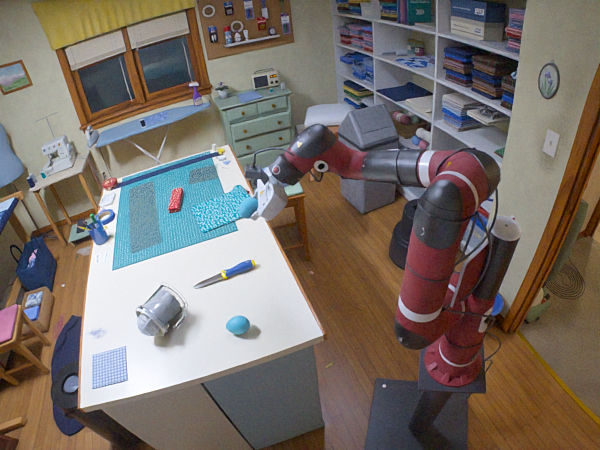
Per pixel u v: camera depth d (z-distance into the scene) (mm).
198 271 1323
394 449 1467
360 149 2552
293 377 1198
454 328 963
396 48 2735
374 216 2903
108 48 2580
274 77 3178
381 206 2970
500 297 1826
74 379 1281
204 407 1129
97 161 3138
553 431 1368
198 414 1147
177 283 1282
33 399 1763
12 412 1697
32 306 2258
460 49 1910
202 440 1297
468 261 722
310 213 3022
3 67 2270
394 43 2701
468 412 1557
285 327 1089
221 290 1237
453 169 631
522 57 1245
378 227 2791
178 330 1111
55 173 2720
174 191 1750
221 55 3008
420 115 2432
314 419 1525
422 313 748
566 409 1434
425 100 2550
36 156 2821
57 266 2807
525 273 1648
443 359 1036
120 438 1433
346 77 3333
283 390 1234
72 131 2862
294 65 3338
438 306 741
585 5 929
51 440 1561
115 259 1420
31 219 2881
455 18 1817
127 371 989
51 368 1940
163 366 1003
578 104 1070
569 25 992
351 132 2592
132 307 1203
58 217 3269
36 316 2153
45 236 3037
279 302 1171
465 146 2566
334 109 3106
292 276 1258
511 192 1610
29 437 1576
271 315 1131
